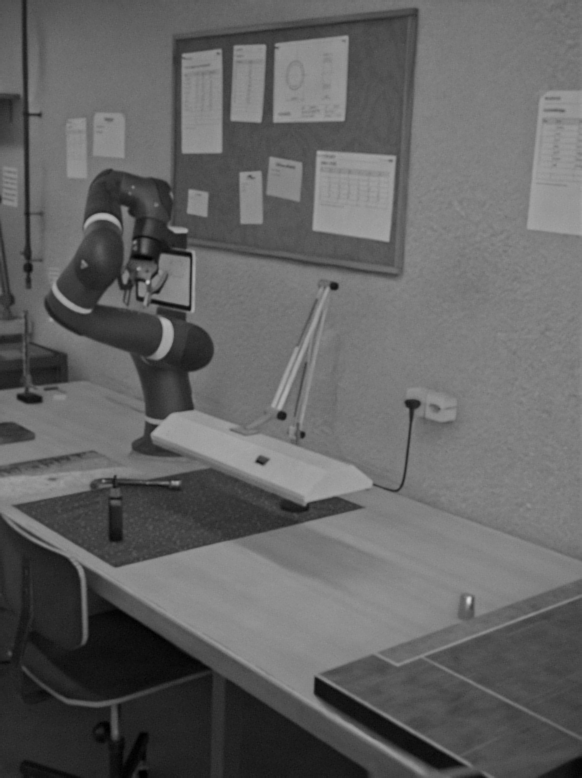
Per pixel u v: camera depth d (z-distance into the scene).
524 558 2.315
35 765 2.576
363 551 2.320
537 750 1.473
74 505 2.545
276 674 1.756
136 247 2.706
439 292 2.626
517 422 2.483
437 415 2.615
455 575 2.205
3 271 4.491
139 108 3.564
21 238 4.331
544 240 2.371
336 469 2.106
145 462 2.920
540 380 2.420
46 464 2.865
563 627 1.868
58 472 2.799
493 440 2.544
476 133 2.485
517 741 1.494
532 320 2.419
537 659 1.743
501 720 1.548
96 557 2.229
